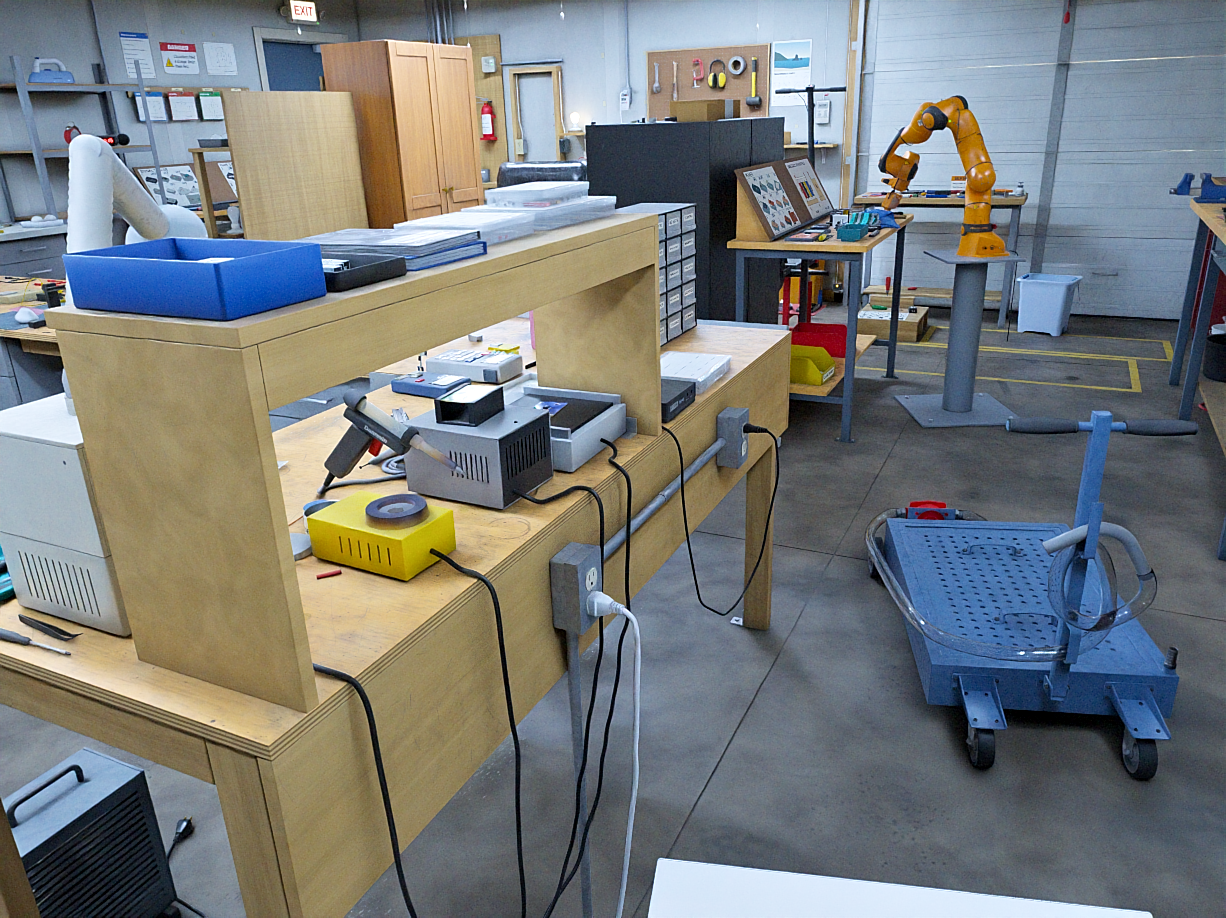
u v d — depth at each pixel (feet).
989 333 19.147
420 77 16.884
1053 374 16.155
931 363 17.095
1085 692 6.800
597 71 23.419
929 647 7.112
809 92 18.037
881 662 7.997
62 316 2.765
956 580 8.144
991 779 6.575
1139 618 8.534
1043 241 20.076
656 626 8.676
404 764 3.415
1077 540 6.104
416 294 3.125
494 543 4.018
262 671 2.926
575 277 4.131
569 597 4.267
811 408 14.782
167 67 20.801
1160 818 6.167
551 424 4.875
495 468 4.245
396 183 16.864
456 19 24.638
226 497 2.713
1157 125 18.503
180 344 2.577
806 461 12.583
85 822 5.022
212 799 6.641
